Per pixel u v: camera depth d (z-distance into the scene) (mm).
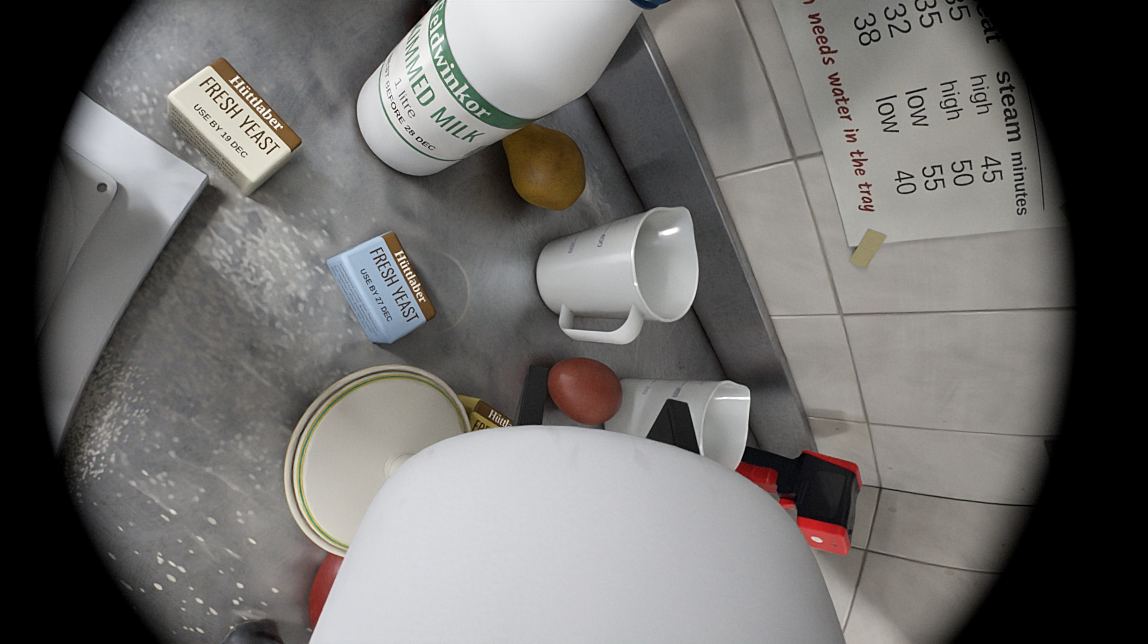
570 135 458
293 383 280
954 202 351
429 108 251
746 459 613
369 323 295
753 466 599
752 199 474
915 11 281
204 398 245
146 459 222
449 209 361
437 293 351
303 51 287
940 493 588
